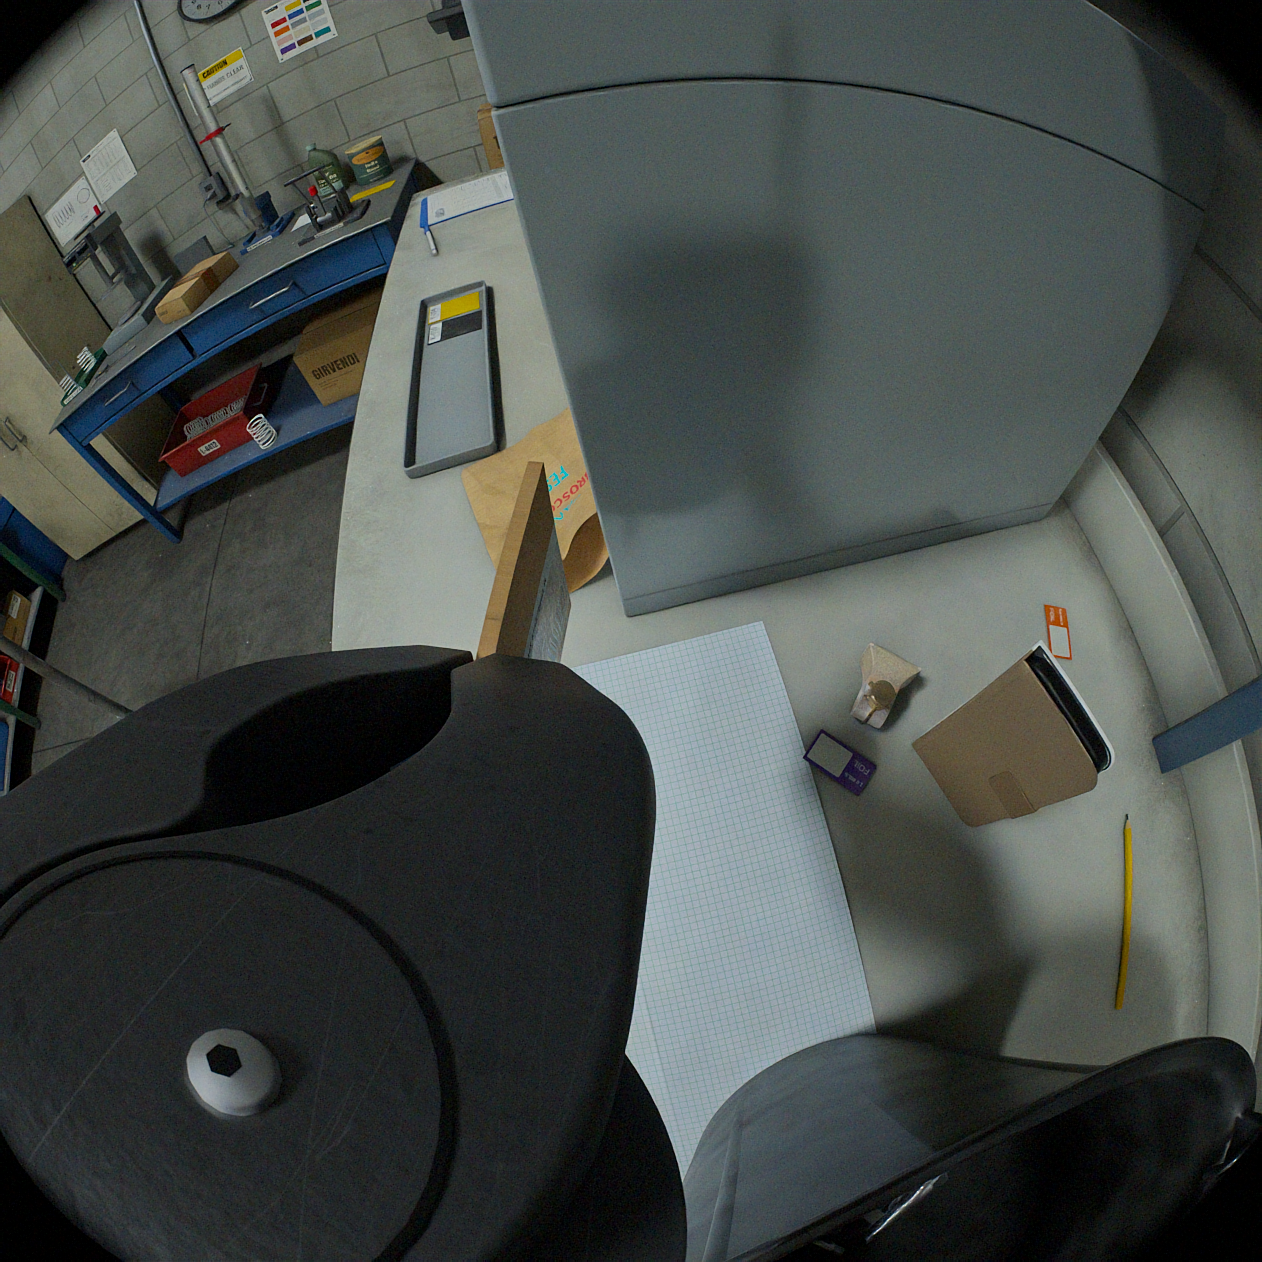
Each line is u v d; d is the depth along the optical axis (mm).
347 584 496
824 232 179
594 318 206
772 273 197
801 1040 292
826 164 150
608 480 298
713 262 190
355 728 77
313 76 944
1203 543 285
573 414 252
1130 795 317
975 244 181
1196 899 252
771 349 235
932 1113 113
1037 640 391
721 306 210
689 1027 307
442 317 673
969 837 336
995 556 429
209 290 1115
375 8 779
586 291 194
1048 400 285
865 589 432
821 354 241
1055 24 57
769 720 396
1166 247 152
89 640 1733
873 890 333
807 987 309
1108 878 293
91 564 1963
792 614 430
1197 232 130
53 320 1029
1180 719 313
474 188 936
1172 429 291
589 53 105
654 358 231
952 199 160
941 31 85
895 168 149
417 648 106
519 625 137
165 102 710
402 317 702
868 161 148
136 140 774
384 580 492
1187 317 220
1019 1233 92
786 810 366
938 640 405
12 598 1543
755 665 415
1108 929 273
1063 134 113
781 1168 125
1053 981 269
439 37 974
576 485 485
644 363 232
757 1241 79
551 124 128
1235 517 238
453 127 1328
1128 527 357
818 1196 91
